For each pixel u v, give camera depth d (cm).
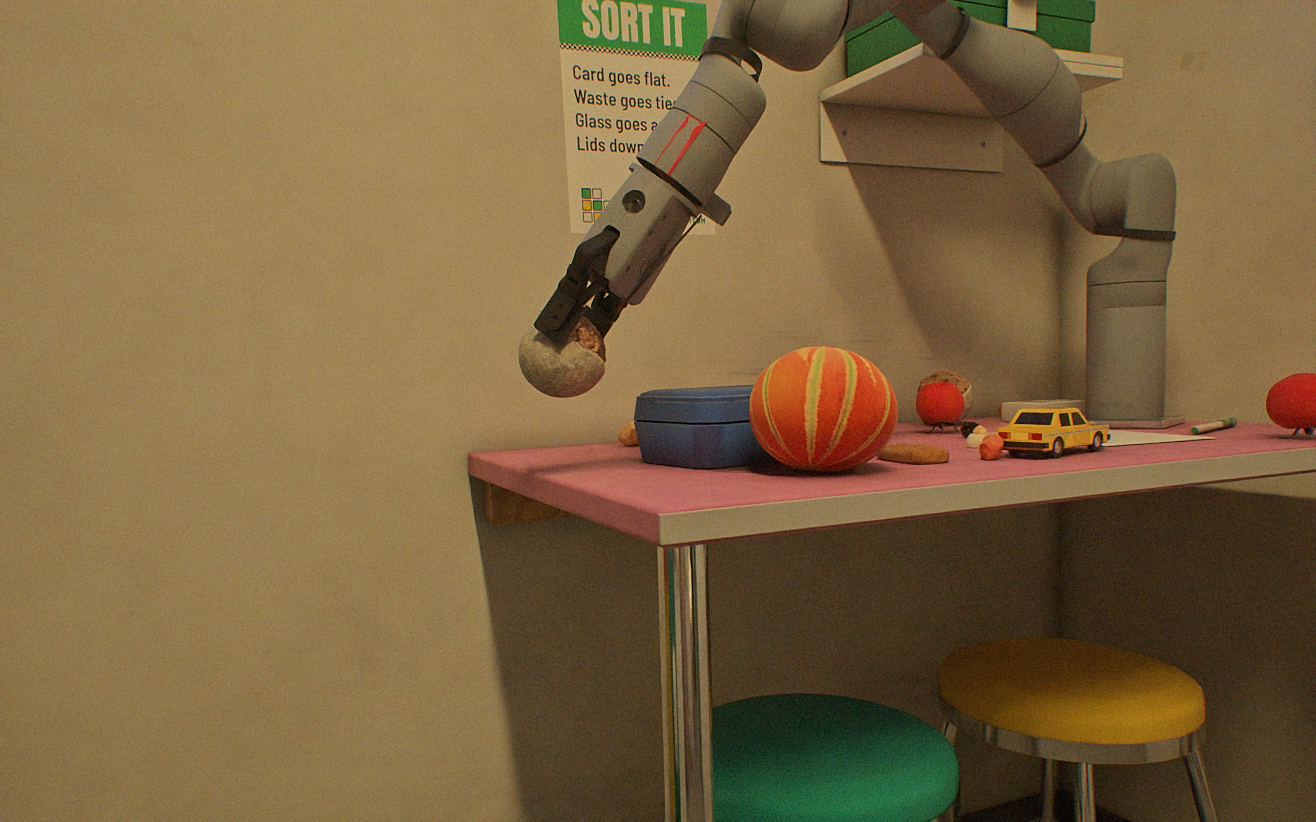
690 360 130.8
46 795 101.8
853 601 145.0
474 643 120.1
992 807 158.9
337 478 111.9
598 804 128.8
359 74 110.5
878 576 146.8
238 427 107.2
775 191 135.0
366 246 111.8
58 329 99.6
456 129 115.5
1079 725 107.1
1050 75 111.2
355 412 112.4
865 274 142.4
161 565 104.7
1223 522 136.3
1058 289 159.1
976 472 82.0
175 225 103.4
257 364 107.6
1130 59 145.4
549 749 125.3
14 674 99.9
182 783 107.0
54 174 98.8
